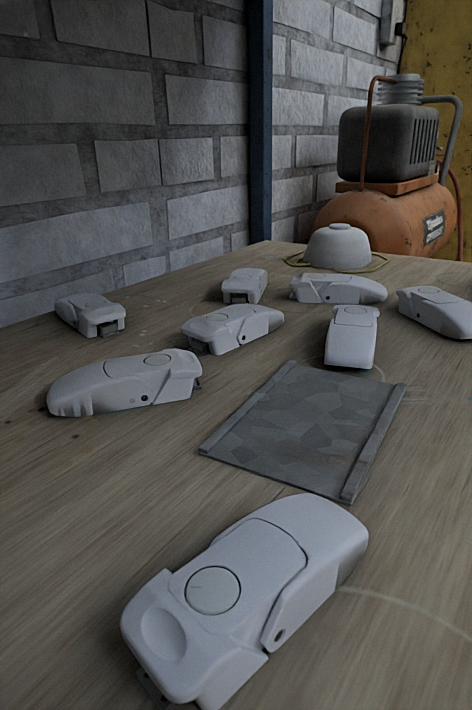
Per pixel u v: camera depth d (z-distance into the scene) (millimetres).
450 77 1437
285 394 395
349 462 311
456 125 1304
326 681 189
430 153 1120
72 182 652
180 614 184
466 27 1370
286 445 330
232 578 198
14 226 599
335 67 1178
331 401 383
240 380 425
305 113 1110
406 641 203
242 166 960
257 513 235
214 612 184
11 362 473
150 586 197
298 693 185
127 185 729
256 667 192
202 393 405
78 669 195
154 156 760
